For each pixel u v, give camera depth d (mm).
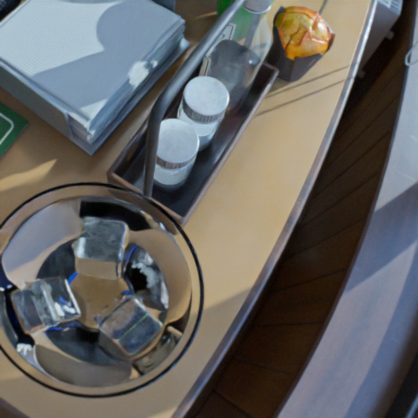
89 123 405
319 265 736
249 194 427
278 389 539
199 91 371
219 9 485
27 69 421
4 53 429
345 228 713
